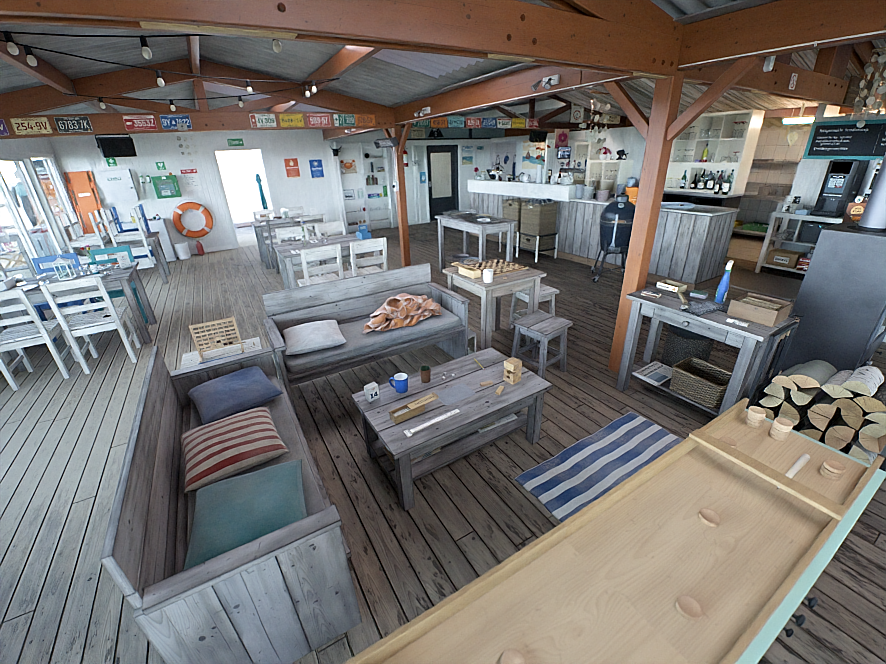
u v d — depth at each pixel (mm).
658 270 5141
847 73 4081
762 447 1251
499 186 7453
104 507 2058
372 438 2305
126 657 1398
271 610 1234
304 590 1278
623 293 2900
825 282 2388
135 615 997
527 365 3315
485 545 1799
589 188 5817
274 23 1188
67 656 1398
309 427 2650
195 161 7538
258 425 1778
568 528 973
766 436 1298
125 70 3825
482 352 2644
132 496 1163
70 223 5438
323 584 1315
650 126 2413
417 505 2022
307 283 4002
